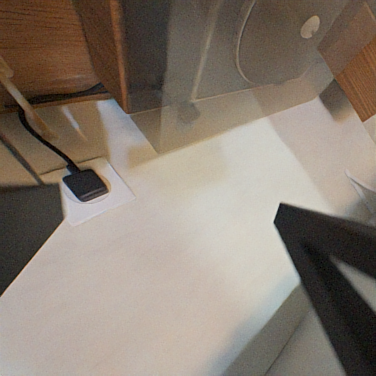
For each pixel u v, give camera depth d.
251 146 0.520
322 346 0.364
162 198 0.375
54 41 0.244
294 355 0.385
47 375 0.250
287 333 0.436
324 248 0.058
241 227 0.444
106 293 0.299
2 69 0.216
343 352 0.052
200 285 0.370
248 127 0.532
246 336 0.389
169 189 0.385
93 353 0.276
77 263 0.291
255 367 0.383
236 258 0.420
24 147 0.294
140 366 0.298
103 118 0.358
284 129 0.605
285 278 0.470
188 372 0.326
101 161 0.332
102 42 0.227
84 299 0.285
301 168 0.600
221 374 0.350
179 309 0.343
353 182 0.721
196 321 0.351
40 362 0.250
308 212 0.066
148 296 0.325
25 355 0.246
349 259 0.051
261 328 0.409
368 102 0.593
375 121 0.848
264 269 0.447
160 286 0.337
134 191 0.353
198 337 0.346
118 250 0.320
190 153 0.427
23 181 0.284
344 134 0.783
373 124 0.859
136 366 0.296
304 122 0.667
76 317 0.277
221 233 0.417
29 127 0.281
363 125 0.886
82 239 0.301
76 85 0.305
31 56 0.243
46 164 0.302
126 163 0.358
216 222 0.417
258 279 0.433
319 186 0.621
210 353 0.350
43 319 0.261
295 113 0.654
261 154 0.531
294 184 0.566
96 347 0.279
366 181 0.777
